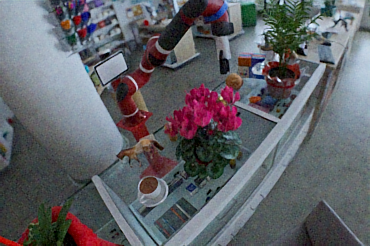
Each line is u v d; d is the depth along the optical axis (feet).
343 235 2.108
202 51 14.723
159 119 9.035
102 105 6.648
